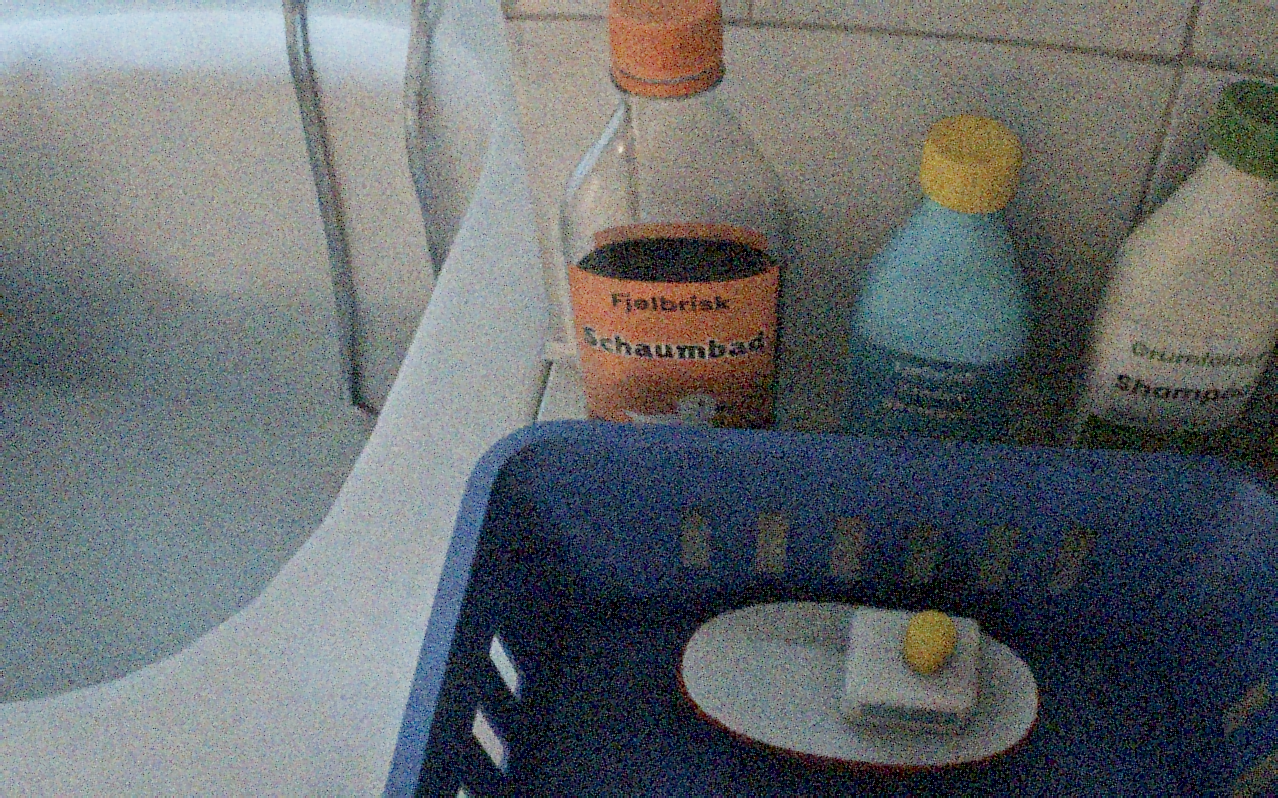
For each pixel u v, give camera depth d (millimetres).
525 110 411
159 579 973
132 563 987
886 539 359
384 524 457
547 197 443
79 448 1087
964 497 342
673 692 391
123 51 842
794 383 491
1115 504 335
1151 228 335
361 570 442
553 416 486
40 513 1033
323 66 805
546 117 412
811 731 342
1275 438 395
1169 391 361
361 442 1049
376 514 460
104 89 874
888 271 361
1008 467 330
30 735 393
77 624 943
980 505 343
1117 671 382
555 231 456
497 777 330
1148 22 337
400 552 447
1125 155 379
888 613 343
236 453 1066
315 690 405
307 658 415
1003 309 354
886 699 325
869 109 386
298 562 447
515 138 639
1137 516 337
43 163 949
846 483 344
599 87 398
